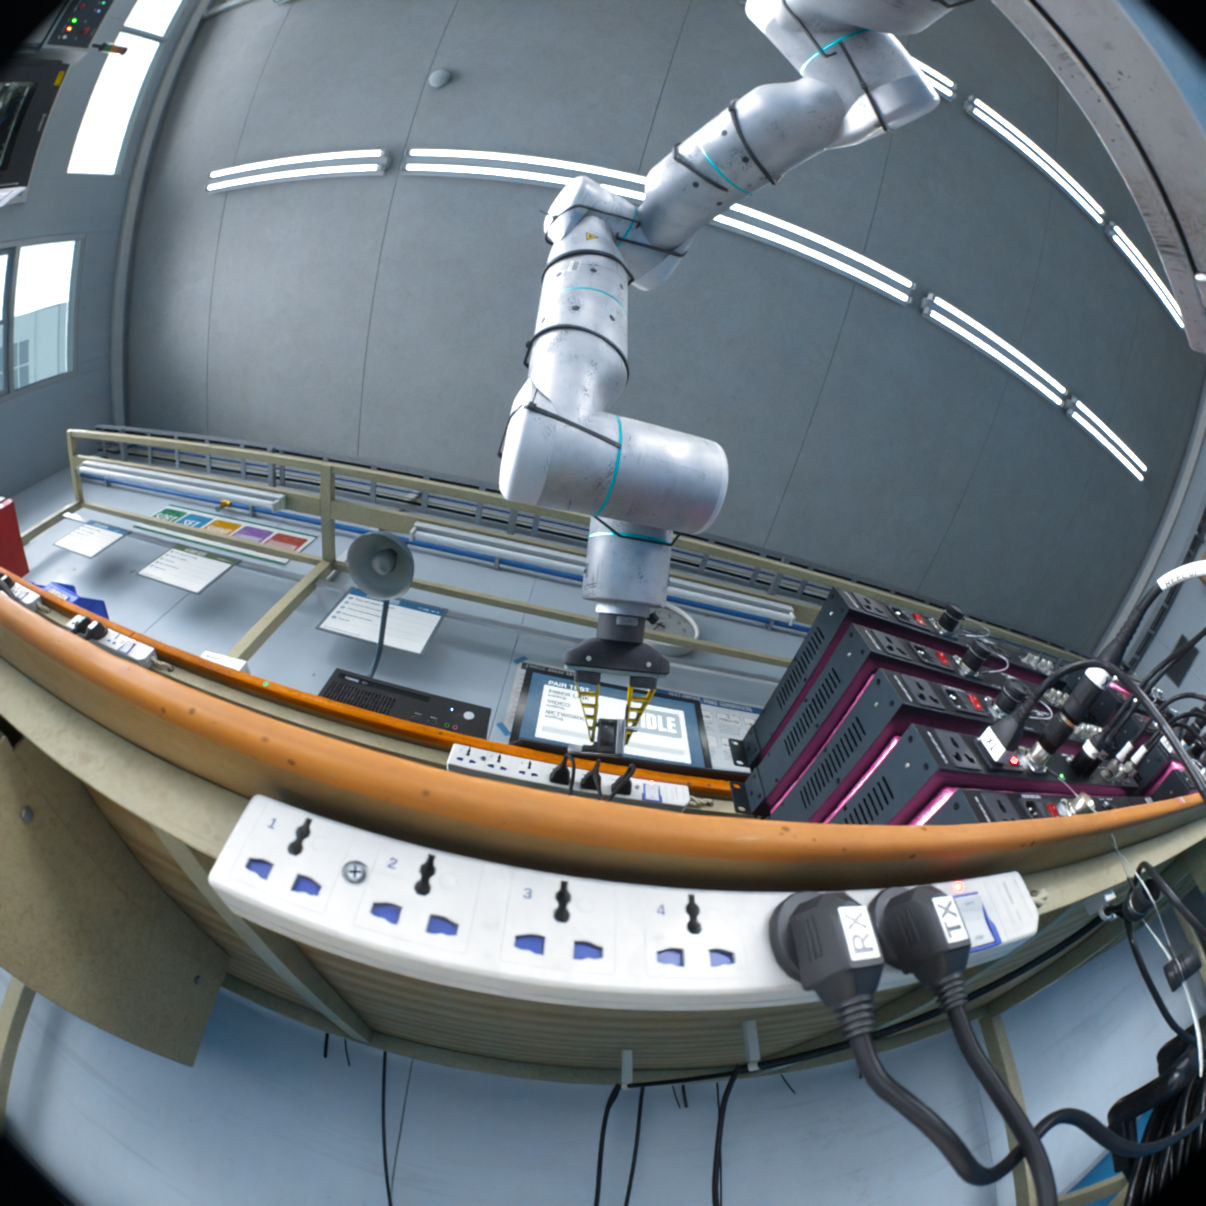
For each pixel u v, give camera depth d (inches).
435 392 86.67
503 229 71.02
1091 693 9.78
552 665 57.38
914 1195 11.23
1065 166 46.79
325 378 84.11
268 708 24.95
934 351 78.12
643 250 21.30
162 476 47.71
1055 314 68.35
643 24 47.35
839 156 60.00
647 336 81.32
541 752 27.33
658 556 20.92
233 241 66.10
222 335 76.87
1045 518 94.36
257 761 5.57
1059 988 25.60
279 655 46.05
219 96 44.25
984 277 67.99
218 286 70.89
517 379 85.68
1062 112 37.40
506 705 49.84
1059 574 102.27
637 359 83.56
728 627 75.49
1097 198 48.17
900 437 88.15
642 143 62.20
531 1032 13.47
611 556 20.63
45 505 52.21
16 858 4.23
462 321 79.81
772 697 20.97
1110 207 47.94
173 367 78.89
